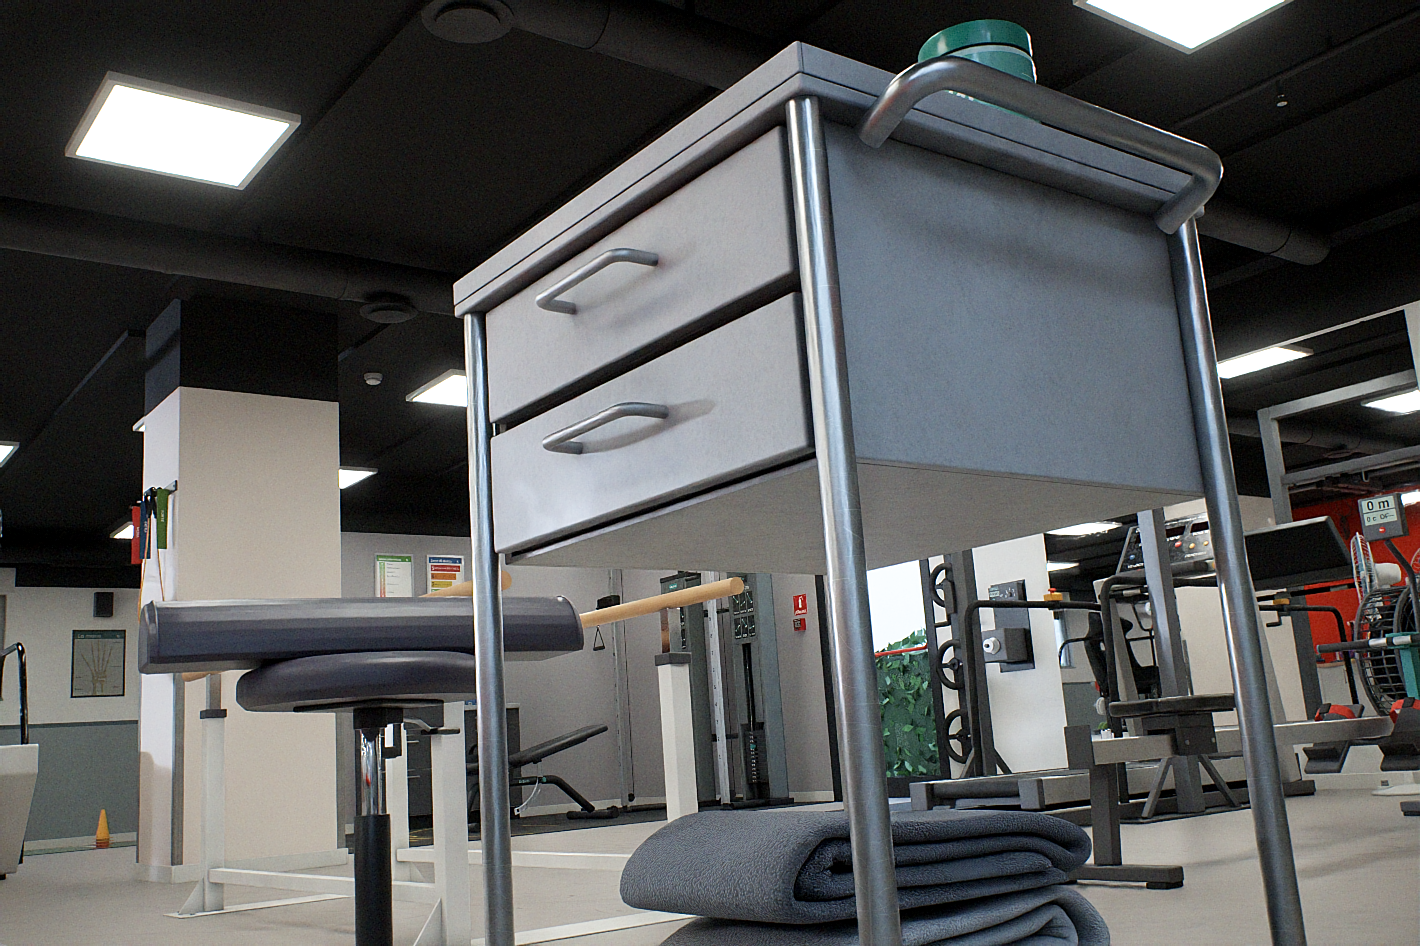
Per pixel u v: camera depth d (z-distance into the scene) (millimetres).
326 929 3663
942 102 942
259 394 6700
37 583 12182
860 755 781
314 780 6463
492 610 1175
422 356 7853
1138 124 969
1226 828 4840
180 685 6182
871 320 887
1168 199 1095
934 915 1016
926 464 891
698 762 10272
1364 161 6030
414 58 4509
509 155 5362
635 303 1019
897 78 861
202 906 4414
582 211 1069
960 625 6674
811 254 846
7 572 12036
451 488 11212
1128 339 1061
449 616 1899
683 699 3521
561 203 5758
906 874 963
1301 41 4909
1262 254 6792
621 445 1021
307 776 6447
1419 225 6565
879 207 915
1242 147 5715
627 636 11939
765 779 9643
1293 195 6366
